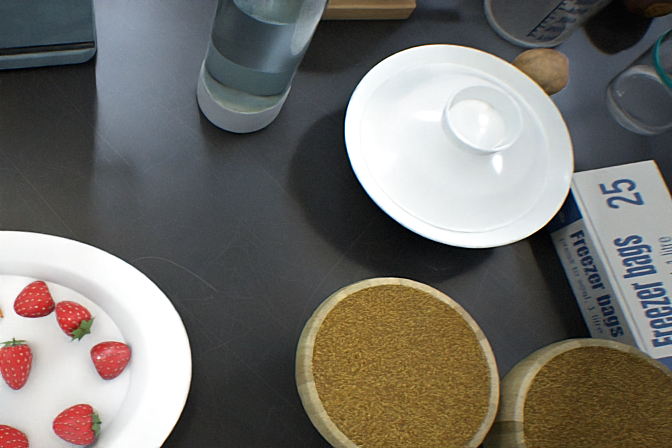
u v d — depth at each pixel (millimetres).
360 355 455
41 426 529
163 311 542
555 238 581
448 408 445
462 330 462
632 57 647
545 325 561
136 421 516
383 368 453
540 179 551
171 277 576
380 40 654
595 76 640
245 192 602
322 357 456
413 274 576
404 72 590
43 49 616
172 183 605
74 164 612
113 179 607
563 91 635
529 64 605
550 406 446
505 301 568
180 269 579
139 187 604
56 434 516
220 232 590
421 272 577
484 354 458
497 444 463
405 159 543
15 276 569
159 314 542
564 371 454
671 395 448
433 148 535
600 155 613
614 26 659
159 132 622
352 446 438
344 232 589
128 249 585
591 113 627
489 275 576
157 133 622
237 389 545
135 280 551
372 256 582
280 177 607
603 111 628
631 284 526
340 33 657
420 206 544
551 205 544
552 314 564
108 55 650
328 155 614
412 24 660
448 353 455
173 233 589
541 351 464
